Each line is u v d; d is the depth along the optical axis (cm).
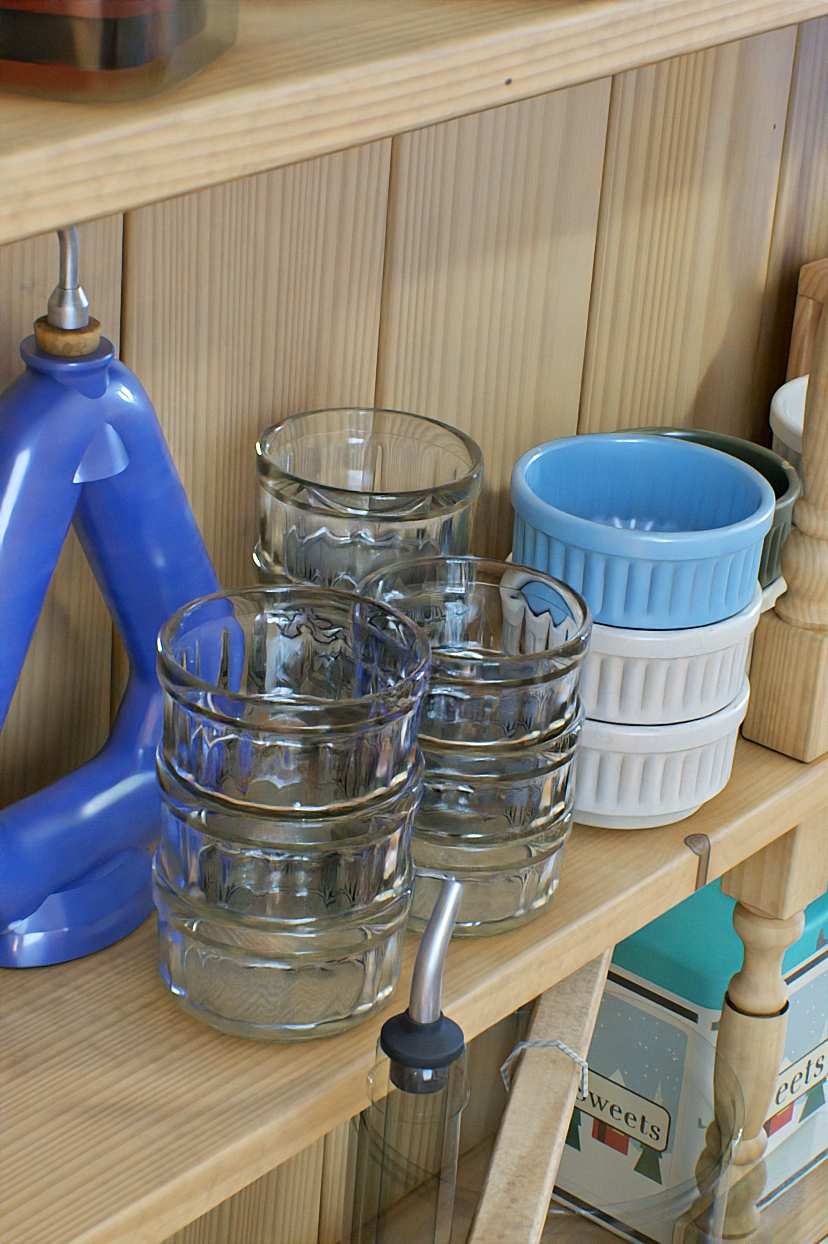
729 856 104.9
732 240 124.2
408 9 73.4
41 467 86.0
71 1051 88.8
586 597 99.2
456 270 108.8
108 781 95.1
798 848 110.6
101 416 87.3
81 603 97.9
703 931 122.0
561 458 104.6
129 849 95.7
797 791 107.8
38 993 91.6
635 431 116.0
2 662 86.9
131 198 63.4
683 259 121.5
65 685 98.6
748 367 129.0
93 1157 84.0
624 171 115.7
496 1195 92.7
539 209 111.8
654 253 119.5
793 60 123.7
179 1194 83.6
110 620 99.4
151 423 89.8
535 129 109.8
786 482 113.1
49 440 86.0
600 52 76.0
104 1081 87.5
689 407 126.0
